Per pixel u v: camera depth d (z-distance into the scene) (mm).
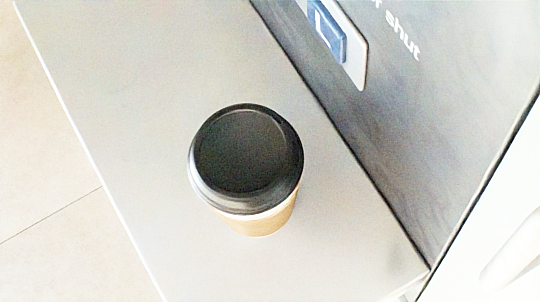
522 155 263
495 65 262
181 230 520
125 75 567
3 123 1445
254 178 417
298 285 500
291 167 416
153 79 564
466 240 374
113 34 581
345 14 385
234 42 569
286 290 500
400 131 406
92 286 1315
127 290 1307
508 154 275
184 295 504
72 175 1393
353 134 505
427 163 391
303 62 529
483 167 322
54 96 1455
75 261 1334
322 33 418
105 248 1338
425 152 385
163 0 588
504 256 228
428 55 315
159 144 545
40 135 1428
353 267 501
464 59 284
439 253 459
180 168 537
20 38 1511
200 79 560
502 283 250
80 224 1358
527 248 209
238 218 439
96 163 544
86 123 556
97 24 586
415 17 306
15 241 1357
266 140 423
